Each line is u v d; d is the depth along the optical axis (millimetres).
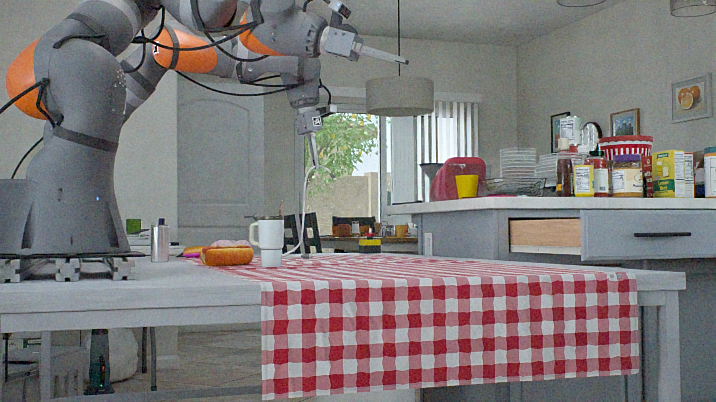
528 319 1526
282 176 7845
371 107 5961
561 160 2891
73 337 4725
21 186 1641
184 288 1343
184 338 6297
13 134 4663
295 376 1389
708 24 6064
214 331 6727
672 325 1644
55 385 4390
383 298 1443
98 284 1411
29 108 1684
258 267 1906
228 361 5159
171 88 4955
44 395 2942
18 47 4689
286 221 6053
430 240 3204
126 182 4851
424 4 7088
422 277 1531
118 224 1702
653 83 6640
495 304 1509
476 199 2765
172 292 1337
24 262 1581
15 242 1616
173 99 4957
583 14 7459
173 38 2439
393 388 1441
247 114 6816
